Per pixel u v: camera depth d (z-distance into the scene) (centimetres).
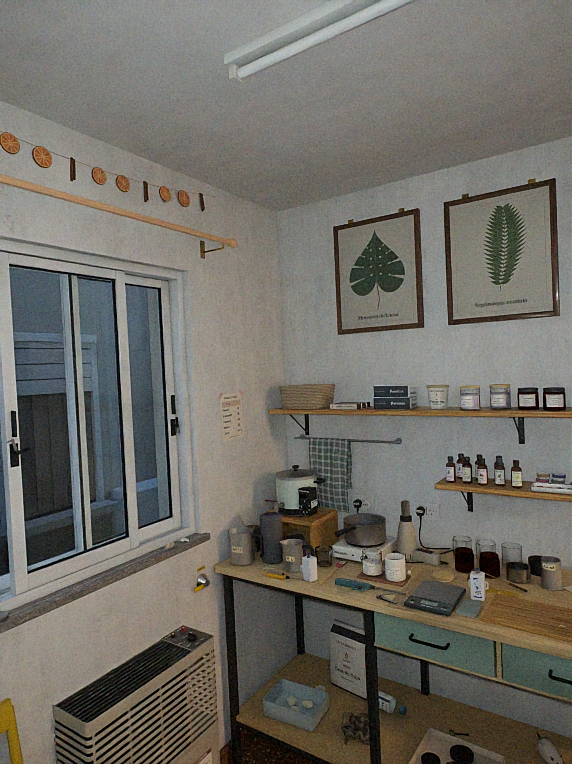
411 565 207.7
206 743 188.6
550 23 125.5
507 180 203.5
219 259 227.5
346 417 248.8
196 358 213.9
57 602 156.2
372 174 219.7
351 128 176.2
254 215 249.9
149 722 166.7
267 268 258.0
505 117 173.3
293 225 260.5
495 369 209.5
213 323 223.2
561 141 192.4
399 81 148.3
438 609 166.0
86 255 174.3
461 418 218.1
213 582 219.4
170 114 161.1
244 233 243.0
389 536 225.5
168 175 203.0
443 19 122.3
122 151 184.5
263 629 248.4
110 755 157.6
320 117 167.5
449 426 221.1
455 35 128.5
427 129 179.6
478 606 168.2
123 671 179.0
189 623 207.0
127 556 185.7
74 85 142.8
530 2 117.8
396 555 197.3
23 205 153.5
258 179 219.4
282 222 264.2
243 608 236.0
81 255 172.7
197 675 200.3
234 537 215.9
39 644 154.5
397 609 171.3
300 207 257.7
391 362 234.5
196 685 185.0
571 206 191.6
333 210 247.4
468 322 212.2
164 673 172.5
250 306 245.6
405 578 192.5
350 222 242.4
